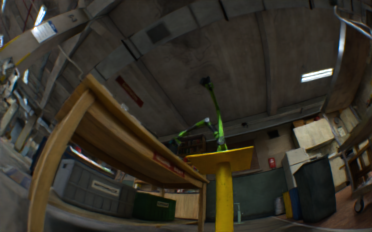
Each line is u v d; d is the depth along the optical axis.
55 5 1.291
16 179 0.345
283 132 3.265
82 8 1.309
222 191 0.866
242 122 4.250
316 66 2.309
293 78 2.849
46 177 0.237
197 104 4.062
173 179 1.581
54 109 4.738
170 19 1.763
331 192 0.501
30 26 1.317
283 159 2.635
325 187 0.575
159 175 1.484
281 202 1.968
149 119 4.815
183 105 4.140
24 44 0.496
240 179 3.132
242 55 2.687
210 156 0.947
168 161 1.024
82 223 0.570
